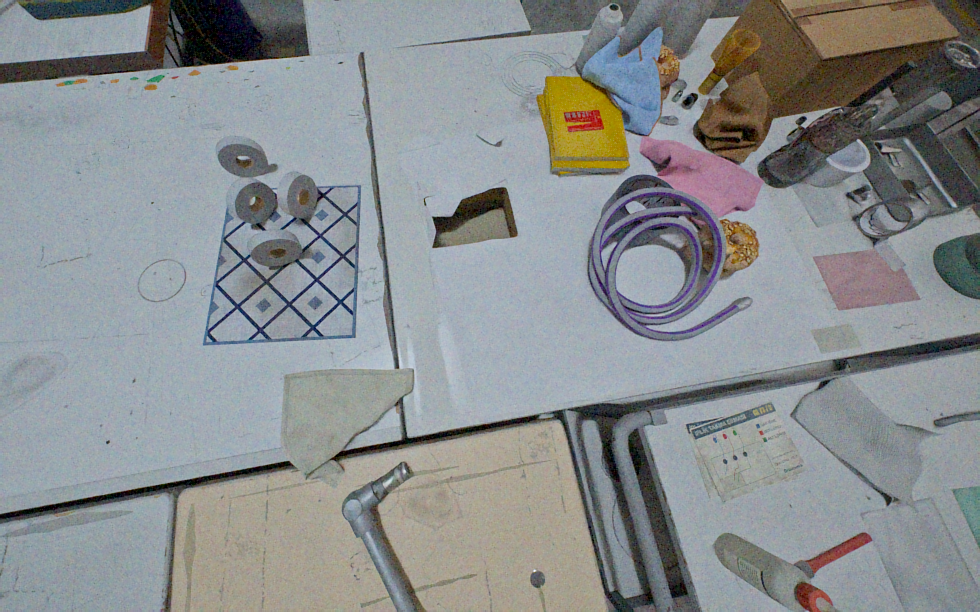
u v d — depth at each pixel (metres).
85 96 0.608
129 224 0.535
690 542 0.405
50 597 0.381
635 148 0.609
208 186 0.560
